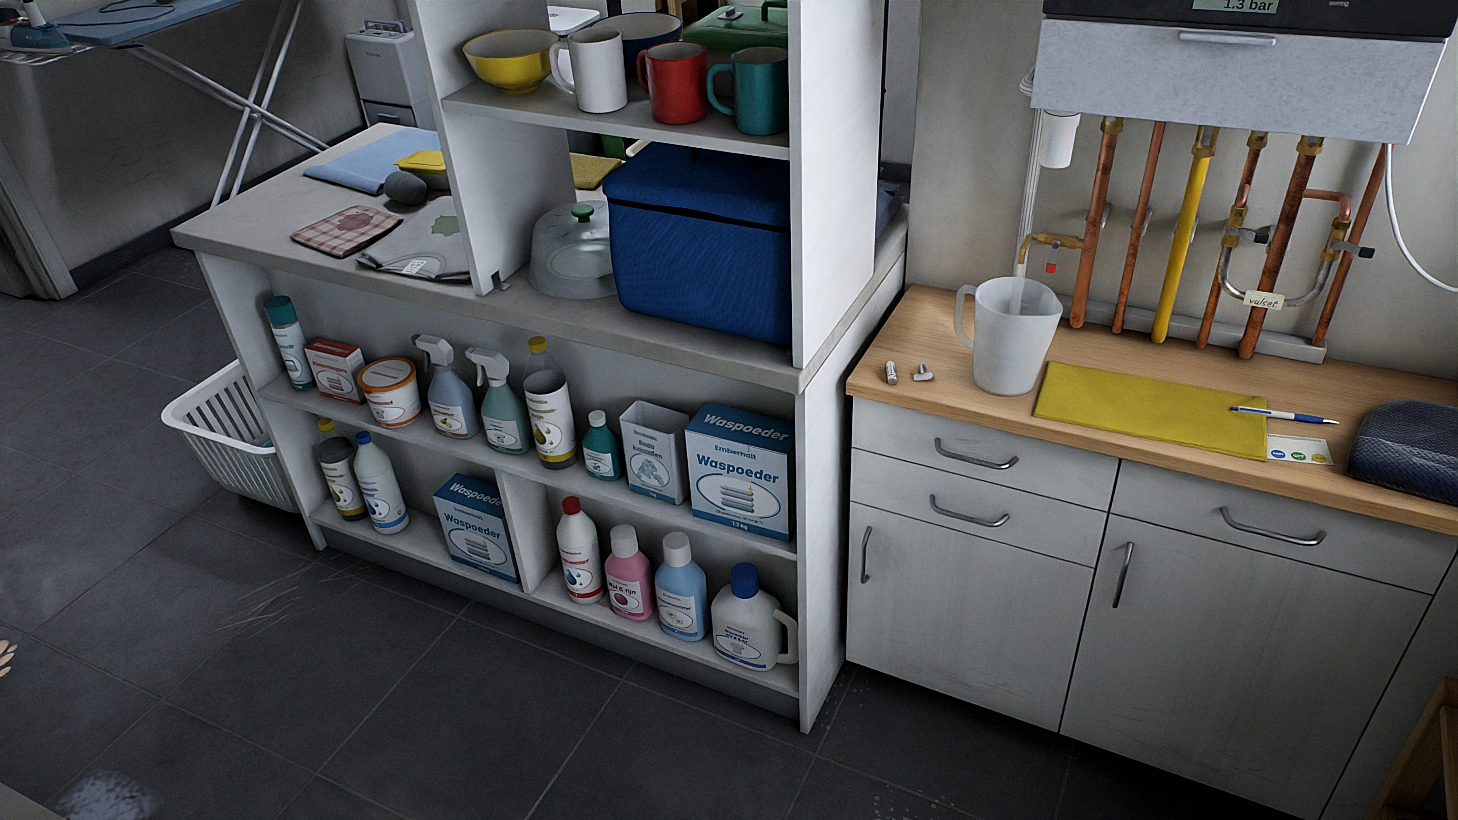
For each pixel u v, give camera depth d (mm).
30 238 3588
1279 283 1614
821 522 1796
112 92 3738
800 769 1996
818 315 1527
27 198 3548
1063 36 1248
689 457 1779
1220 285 1575
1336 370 1614
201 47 4008
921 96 1704
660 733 2081
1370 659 1538
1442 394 1550
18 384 3285
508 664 2248
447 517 2257
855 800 1937
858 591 1968
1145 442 1497
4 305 3717
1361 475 1398
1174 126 1554
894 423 1695
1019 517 1687
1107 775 1952
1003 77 1627
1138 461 1502
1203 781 1835
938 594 1874
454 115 1590
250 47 4200
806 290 1454
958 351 1717
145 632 2390
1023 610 1800
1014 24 1575
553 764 2037
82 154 3691
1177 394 1580
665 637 2129
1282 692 1645
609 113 1467
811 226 1413
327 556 2560
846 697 2127
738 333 1586
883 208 1863
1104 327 1750
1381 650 1521
